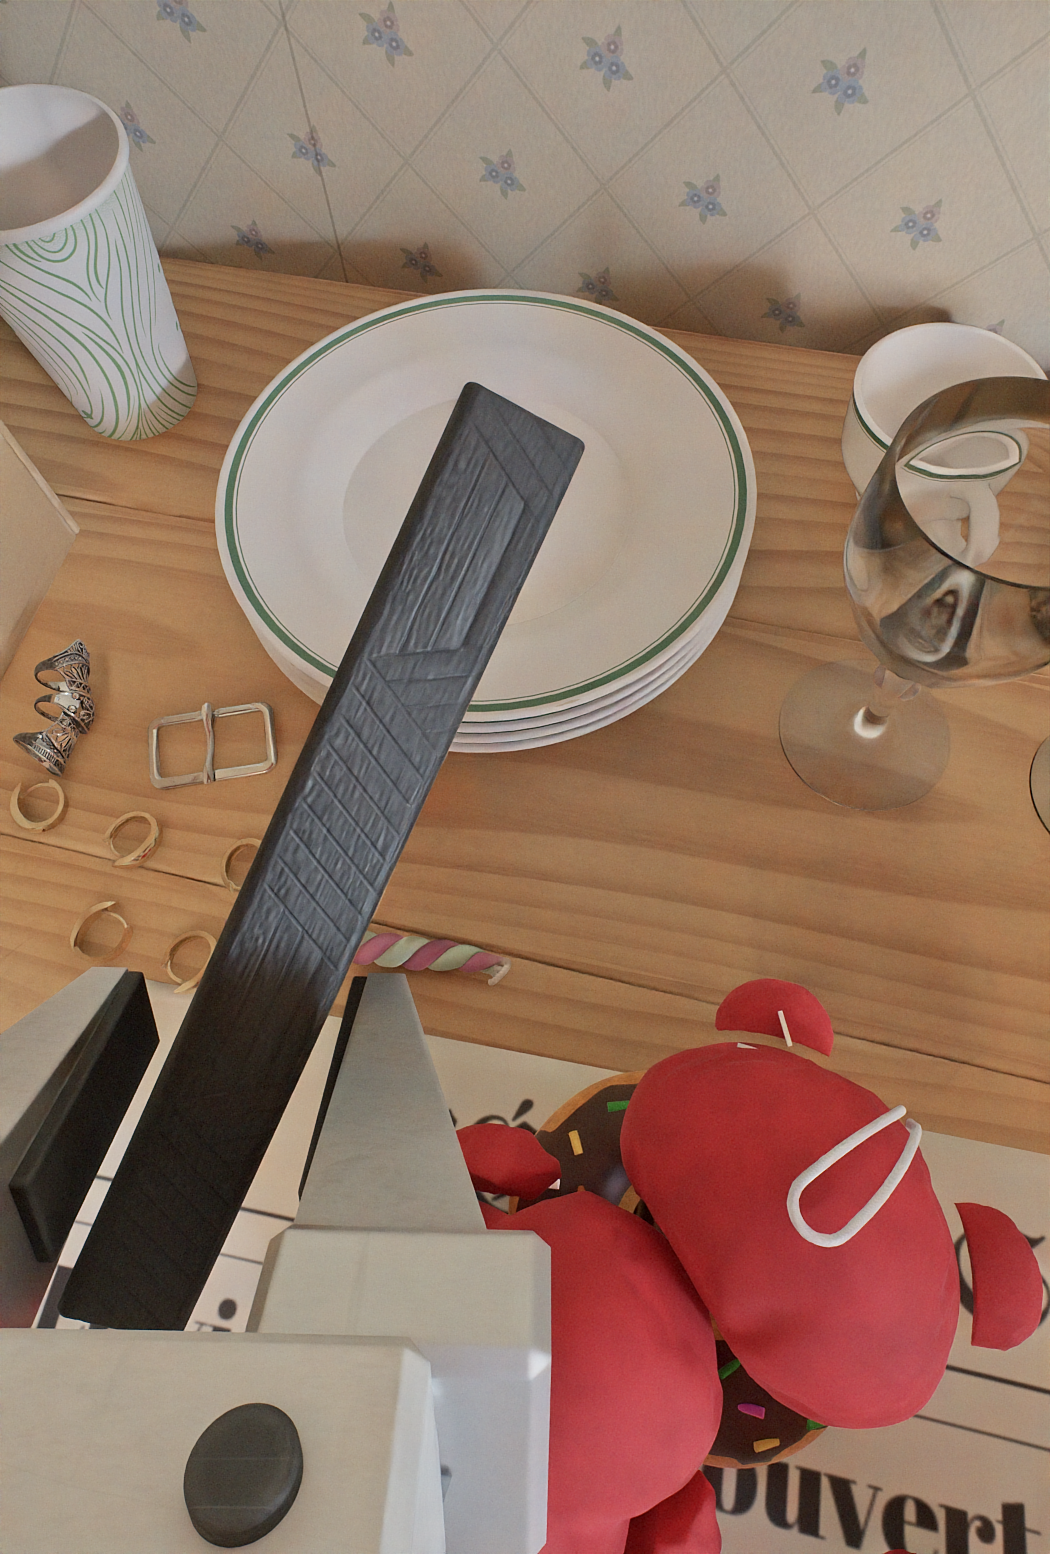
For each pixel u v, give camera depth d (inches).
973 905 12.98
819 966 12.74
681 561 13.46
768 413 16.56
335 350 15.28
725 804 13.72
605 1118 10.71
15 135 14.49
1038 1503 10.38
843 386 16.73
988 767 13.77
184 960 13.16
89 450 16.92
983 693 14.24
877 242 15.98
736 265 16.98
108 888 13.63
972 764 13.80
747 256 16.77
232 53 15.82
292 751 14.37
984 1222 8.04
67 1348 2.29
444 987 12.86
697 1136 7.89
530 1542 3.27
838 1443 10.64
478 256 18.11
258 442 14.58
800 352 17.09
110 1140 4.43
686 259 17.11
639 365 14.95
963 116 14.03
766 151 15.10
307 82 15.93
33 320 14.31
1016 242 15.45
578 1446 7.20
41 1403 2.19
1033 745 13.87
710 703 14.38
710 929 13.01
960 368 14.78
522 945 13.04
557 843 13.60
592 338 15.22
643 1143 8.31
